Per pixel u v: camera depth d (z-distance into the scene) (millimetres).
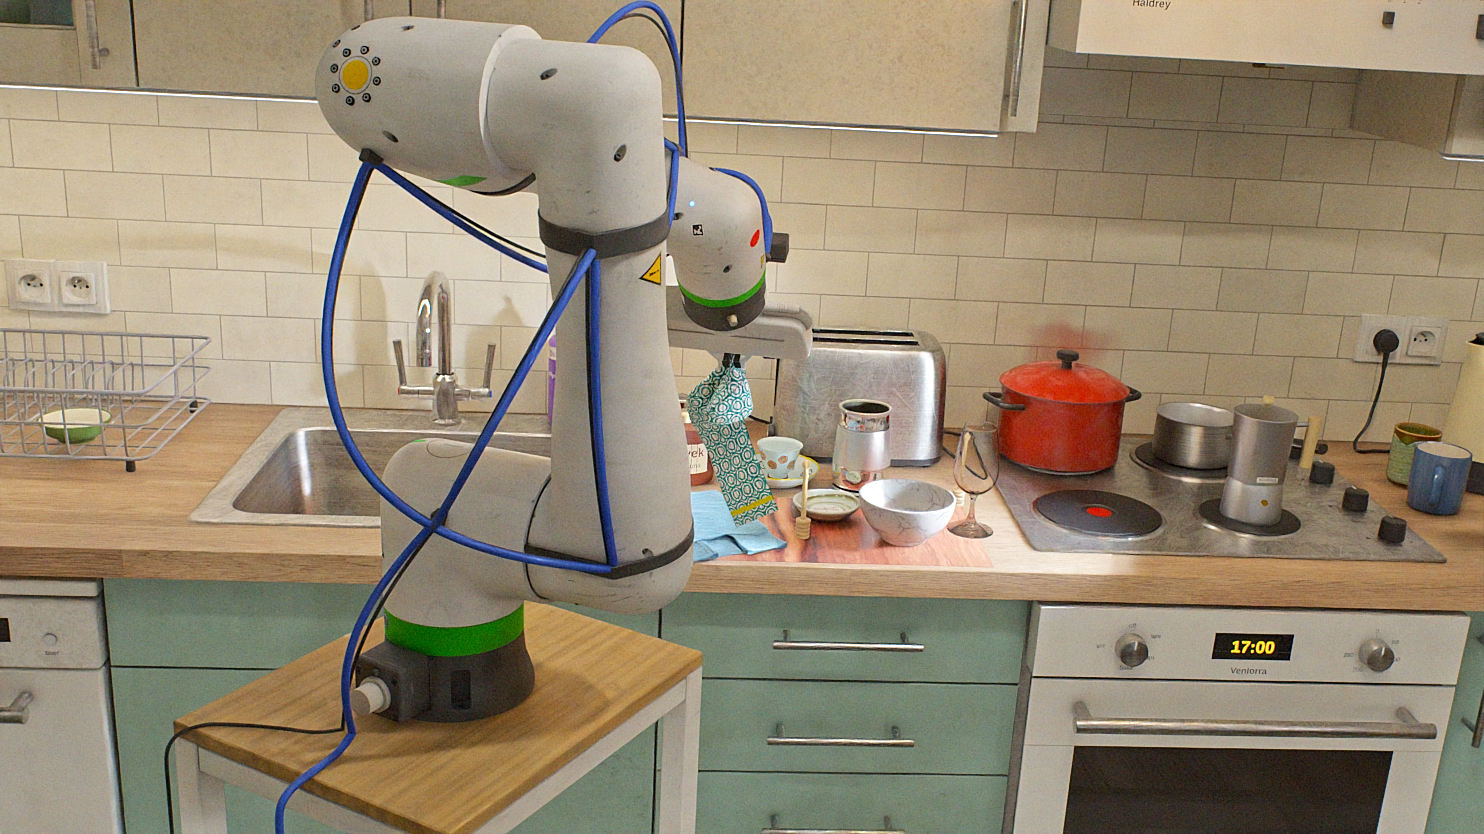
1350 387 2509
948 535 2008
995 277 2408
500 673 1395
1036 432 2242
